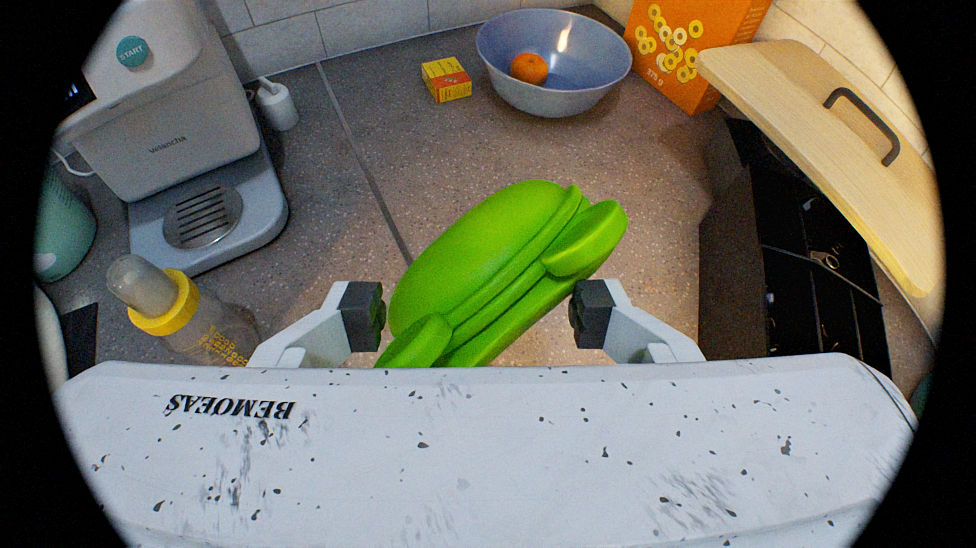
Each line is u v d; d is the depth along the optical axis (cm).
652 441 6.9
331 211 50.9
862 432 6.7
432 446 6.8
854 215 31.4
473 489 6.2
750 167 41.7
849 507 5.7
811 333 33.5
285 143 56.9
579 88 65.4
